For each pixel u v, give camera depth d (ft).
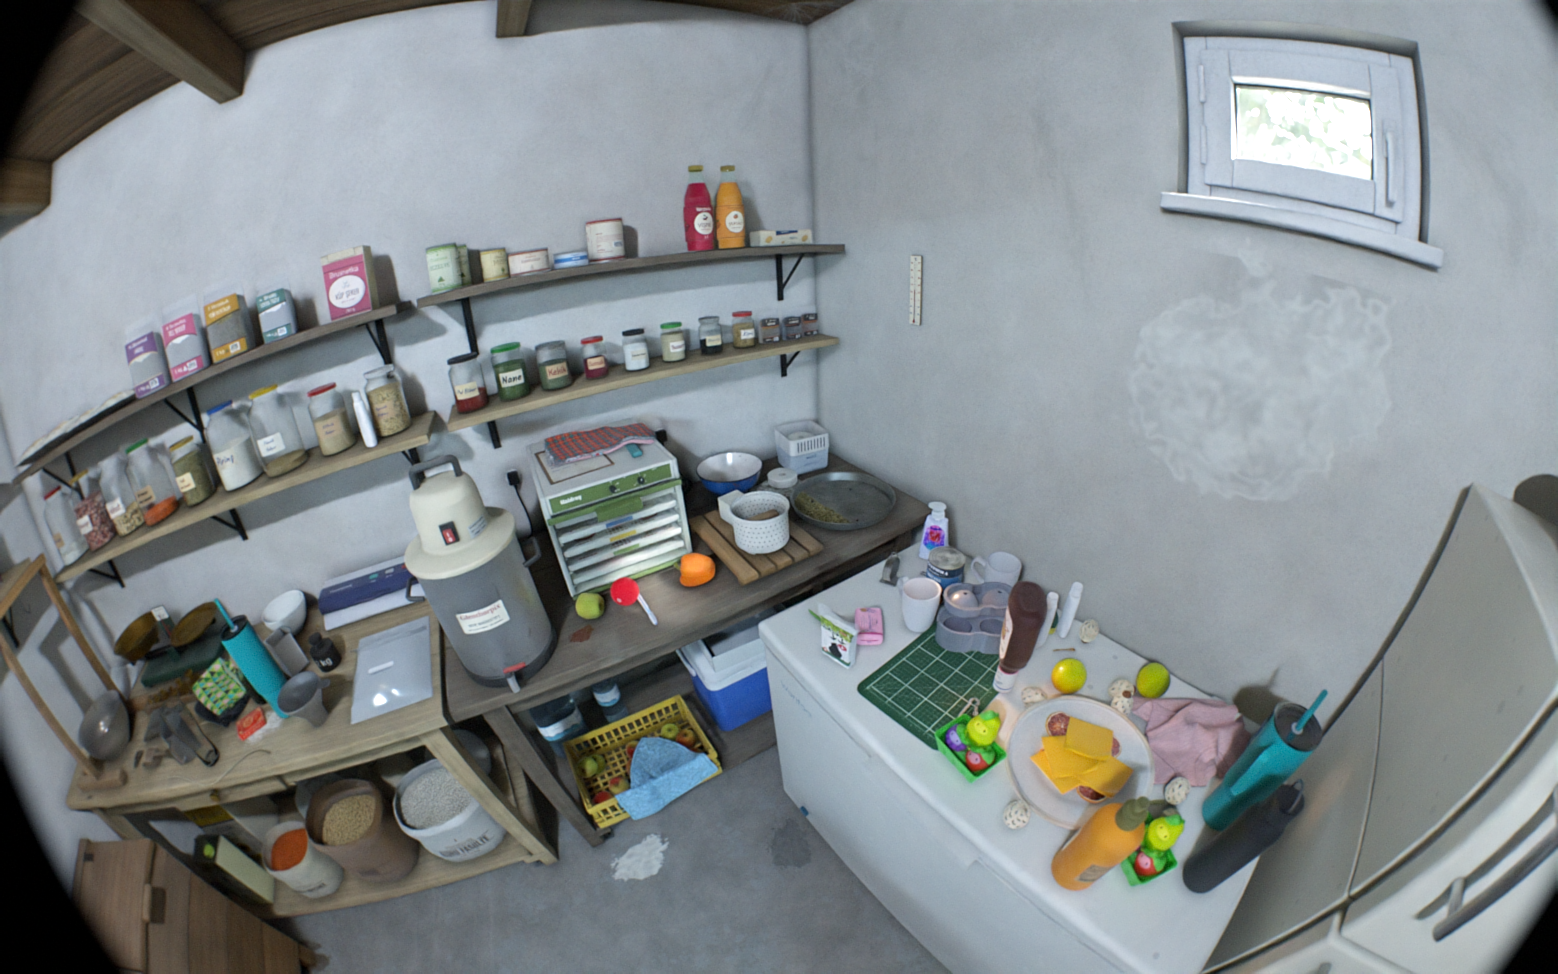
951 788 2.237
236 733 1.704
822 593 3.826
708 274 4.851
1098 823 1.481
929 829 2.074
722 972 2.830
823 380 6.043
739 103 4.316
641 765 4.399
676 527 4.079
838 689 2.944
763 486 5.417
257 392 2.253
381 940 2.162
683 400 5.177
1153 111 2.188
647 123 3.902
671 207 4.367
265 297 2.109
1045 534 3.924
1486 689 0.458
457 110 2.875
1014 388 3.833
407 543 3.797
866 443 5.677
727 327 5.191
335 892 2.215
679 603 3.684
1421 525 1.387
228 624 1.801
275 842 2.078
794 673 3.207
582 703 5.333
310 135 2.137
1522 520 0.619
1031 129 2.943
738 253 4.154
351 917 2.223
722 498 4.527
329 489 3.182
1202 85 1.931
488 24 2.666
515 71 3.014
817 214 5.233
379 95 2.390
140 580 1.739
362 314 2.518
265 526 2.791
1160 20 1.840
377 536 3.584
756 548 4.008
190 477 1.904
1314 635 2.057
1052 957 1.597
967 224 3.716
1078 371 3.307
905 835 2.576
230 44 1.064
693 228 4.085
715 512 4.728
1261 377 2.194
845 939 3.157
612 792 4.107
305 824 2.247
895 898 3.071
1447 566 1.081
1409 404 1.395
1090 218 2.852
